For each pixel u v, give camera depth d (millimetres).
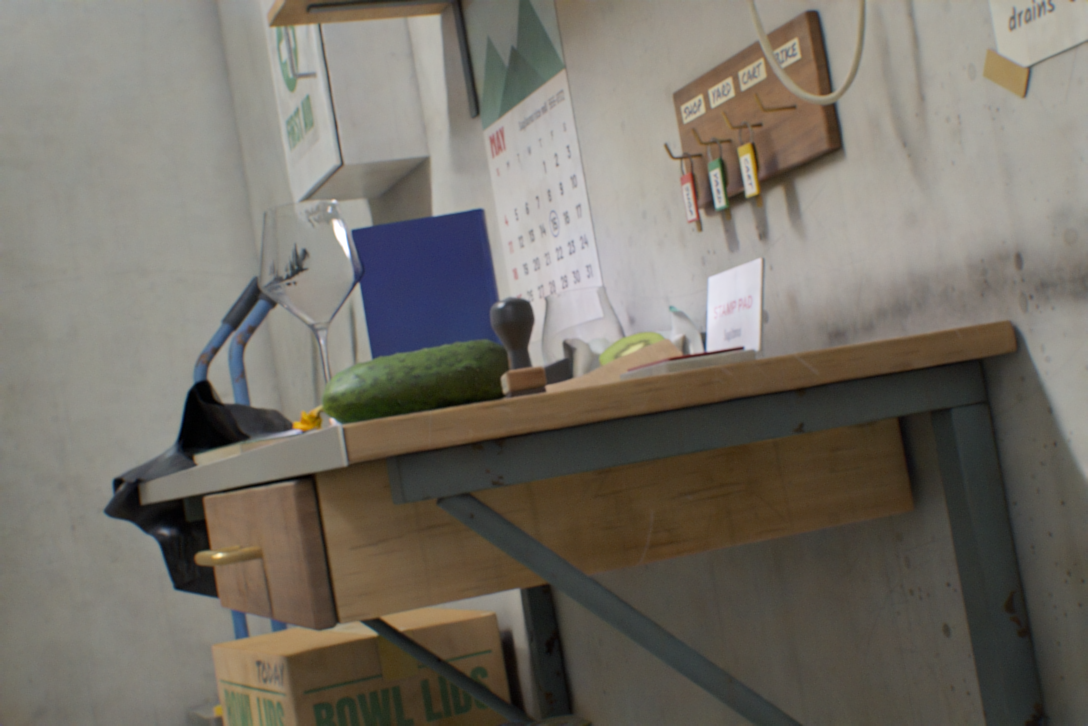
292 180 2541
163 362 3512
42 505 3406
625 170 1710
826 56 1316
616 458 1081
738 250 1502
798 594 1488
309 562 1121
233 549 1362
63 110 3497
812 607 1467
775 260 1441
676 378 1051
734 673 1637
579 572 1074
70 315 3460
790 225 1408
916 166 1221
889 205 1262
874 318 1305
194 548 2025
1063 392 1100
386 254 1693
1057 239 1083
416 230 1695
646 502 1201
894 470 1269
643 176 1671
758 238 1464
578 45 1779
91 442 3449
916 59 1202
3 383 3404
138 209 3527
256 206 3521
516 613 2256
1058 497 1120
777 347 1460
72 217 3481
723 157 1477
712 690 1098
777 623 1535
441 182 2296
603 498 1190
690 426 1100
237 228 3590
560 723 1581
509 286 2091
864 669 1397
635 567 1837
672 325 1556
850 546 1390
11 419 3403
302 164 2463
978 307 1175
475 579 1154
